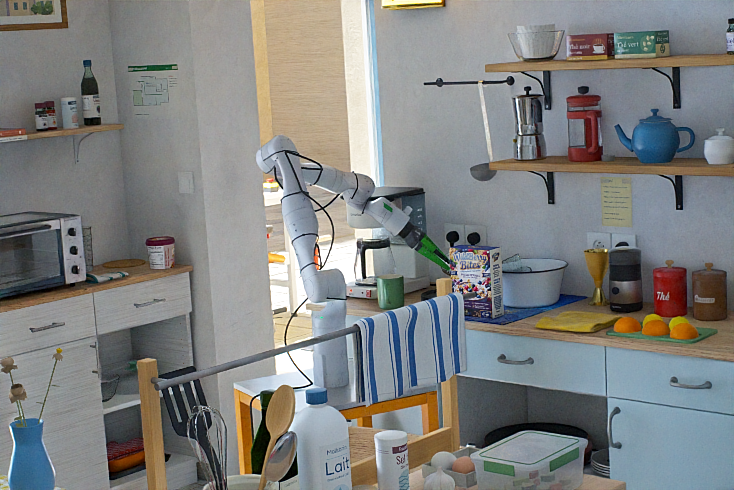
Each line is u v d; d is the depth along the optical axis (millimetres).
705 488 3594
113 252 5677
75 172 5514
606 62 3877
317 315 3956
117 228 5685
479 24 4397
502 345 3959
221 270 5474
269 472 2026
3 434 4862
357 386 2421
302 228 3955
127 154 5650
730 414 3524
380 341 2433
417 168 4655
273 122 17293
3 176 5269
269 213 13979
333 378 3948
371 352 2416
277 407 2172
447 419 2678
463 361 2607
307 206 3984
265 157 4045
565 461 2420
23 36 5298
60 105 5442
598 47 3968
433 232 4652
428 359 2526
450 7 4462
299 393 3911
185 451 5612
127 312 5238
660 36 3858
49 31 5384
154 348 5642
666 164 3846
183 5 5293
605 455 4145
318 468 2264
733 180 3904
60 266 5042
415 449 2600
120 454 5418
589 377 3779
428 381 2528
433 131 4586
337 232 12379
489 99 4416
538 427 4340
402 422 4259
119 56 5589
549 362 3860
